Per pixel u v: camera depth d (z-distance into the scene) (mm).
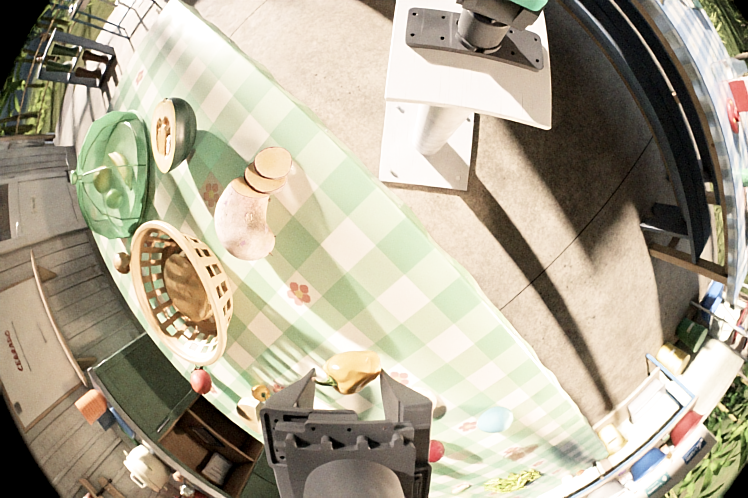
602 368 1233
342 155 312
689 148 467
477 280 1122
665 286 1054
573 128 914
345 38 888
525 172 991
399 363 382
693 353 893
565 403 400
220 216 266
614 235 1016
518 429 422
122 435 551
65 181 893
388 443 103
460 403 401
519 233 1057
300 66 931
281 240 344
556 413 409
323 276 353
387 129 979
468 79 254
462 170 1000
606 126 884
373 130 995
